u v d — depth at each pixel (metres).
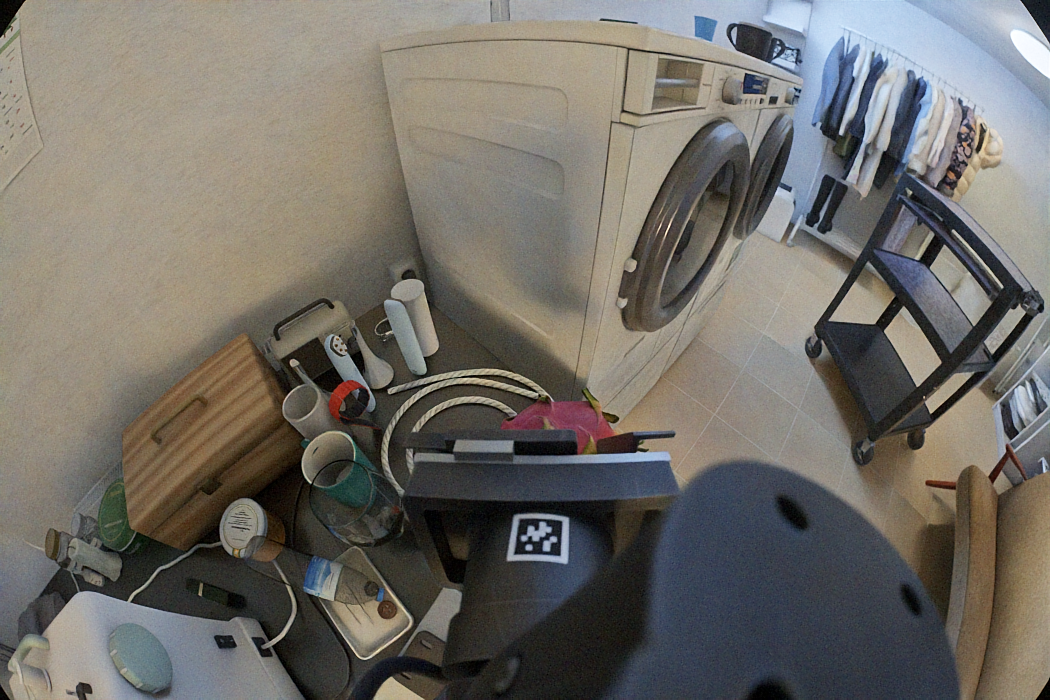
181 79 0.303
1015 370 0.979
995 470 0.594
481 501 0.114
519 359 0.863
